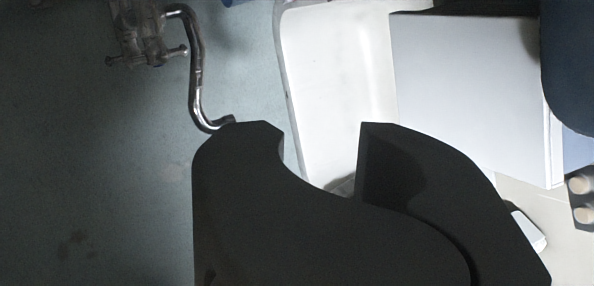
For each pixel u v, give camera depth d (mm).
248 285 115
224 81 1055
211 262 135
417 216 135
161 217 1039
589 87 263
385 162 181
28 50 930
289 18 1002
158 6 705
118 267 1020
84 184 984
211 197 141
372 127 201
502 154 377
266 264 117
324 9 1001
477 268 117
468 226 131
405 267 117
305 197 141
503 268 117
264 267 116
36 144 949
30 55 932
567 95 274
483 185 148
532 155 354
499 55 357
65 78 955
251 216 133
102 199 997
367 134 192
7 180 939
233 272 119
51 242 974
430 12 415
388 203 182
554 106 284
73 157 973
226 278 123
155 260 1043
